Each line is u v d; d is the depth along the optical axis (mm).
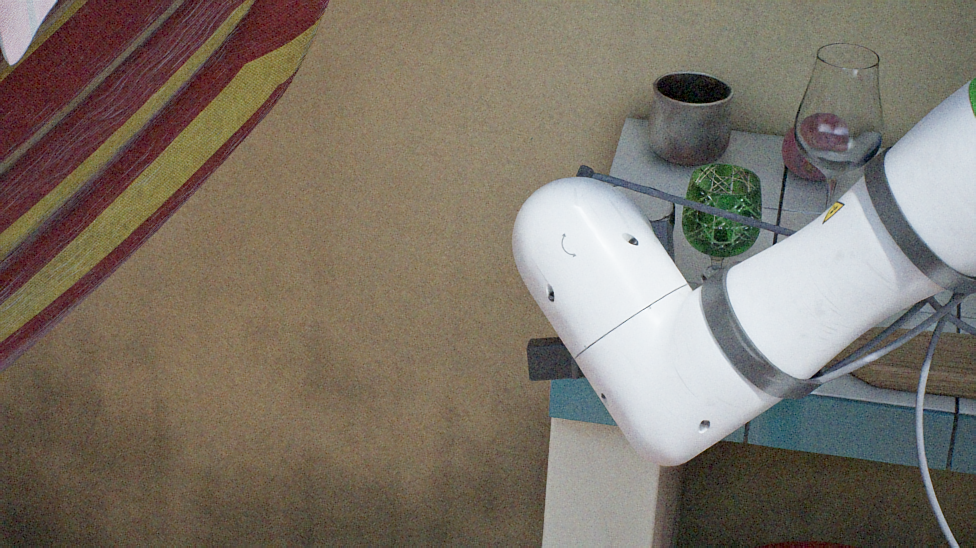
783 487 2978
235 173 2901
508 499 3057
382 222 2899
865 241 1717
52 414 3115
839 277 1734
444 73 2792
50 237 2261
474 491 3060
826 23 2683
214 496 3133
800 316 1753
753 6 2688
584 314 1821
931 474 2934
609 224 1825
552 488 2408
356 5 2770
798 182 2651
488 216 2870
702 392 1792
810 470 2960
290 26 2321
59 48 2261
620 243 1822
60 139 2275
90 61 2265
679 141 2634
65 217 2269
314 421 3051
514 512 3064
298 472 3092
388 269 2928
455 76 2791
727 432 1829
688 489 3003
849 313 1746
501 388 2981
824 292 1742
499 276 2906
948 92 2697
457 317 2943
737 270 1795
